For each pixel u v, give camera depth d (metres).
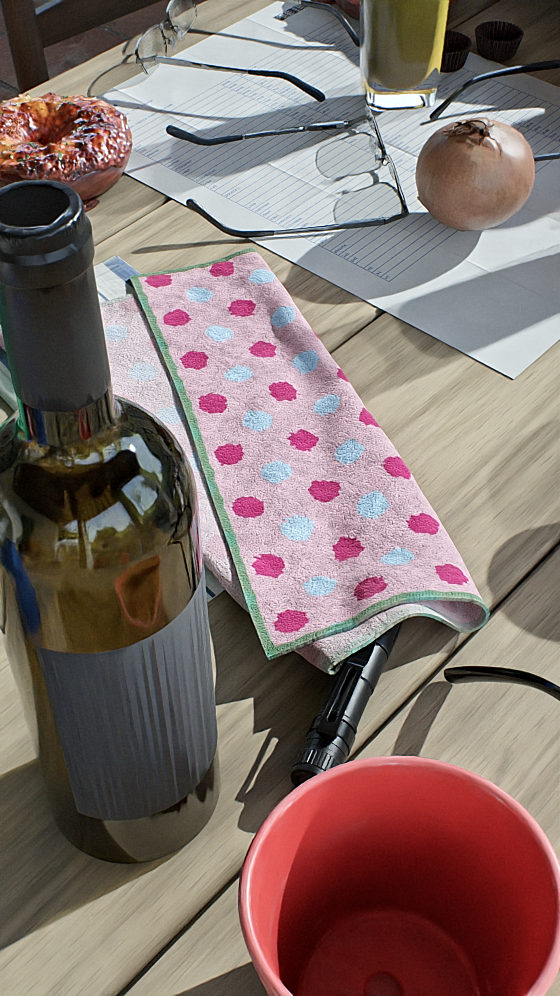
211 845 0.536
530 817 0.437
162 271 0.803
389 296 0.787
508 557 0.643
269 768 0.561
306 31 1.022
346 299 0.787
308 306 0.783
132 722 0.449
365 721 0.577
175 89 0.962
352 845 0.477
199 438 0.690
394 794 0.462
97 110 0.873
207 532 0.641
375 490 0.656
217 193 0.866
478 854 0.464
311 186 0.871
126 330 0.760
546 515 0.662
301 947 0.489
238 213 0.850
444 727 0.574
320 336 0.763
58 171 0.830
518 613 0.618
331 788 0.452
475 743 0.568
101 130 0.853
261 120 0.930
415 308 0.779
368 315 0.777
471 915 0.484
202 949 0.505
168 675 0.442
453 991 0.484
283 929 0.466
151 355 0.744
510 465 0.687
